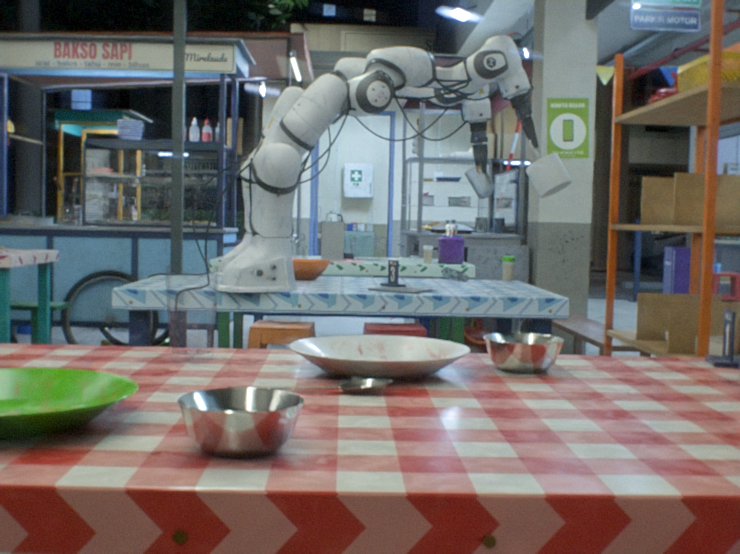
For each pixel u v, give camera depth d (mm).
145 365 1168
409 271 4148
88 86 8941
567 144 5137
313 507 647
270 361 1226
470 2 8229
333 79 2457
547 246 5171
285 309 2391
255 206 2421
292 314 4895
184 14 5102
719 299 3086
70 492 642
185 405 720
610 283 3362
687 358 1342
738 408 973
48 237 5538
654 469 720
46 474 666
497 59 2641
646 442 811
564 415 920
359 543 649
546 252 5173
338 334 7475
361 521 648
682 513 654
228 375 1109
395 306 2397
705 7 7933
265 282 2398
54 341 6653
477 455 754
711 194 2450
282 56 7834
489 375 1154
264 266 2394
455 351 1186
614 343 3848
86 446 751
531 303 2406
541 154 5138
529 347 1149
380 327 4152
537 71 5267
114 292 2378
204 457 727
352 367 1073
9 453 721
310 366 1193
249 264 2382
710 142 2441
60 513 642
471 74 2656
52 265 5549
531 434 834
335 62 9123
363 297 2394
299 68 8133
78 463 699
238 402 797
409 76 2538
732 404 994
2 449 733
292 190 2404
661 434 843
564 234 5169
